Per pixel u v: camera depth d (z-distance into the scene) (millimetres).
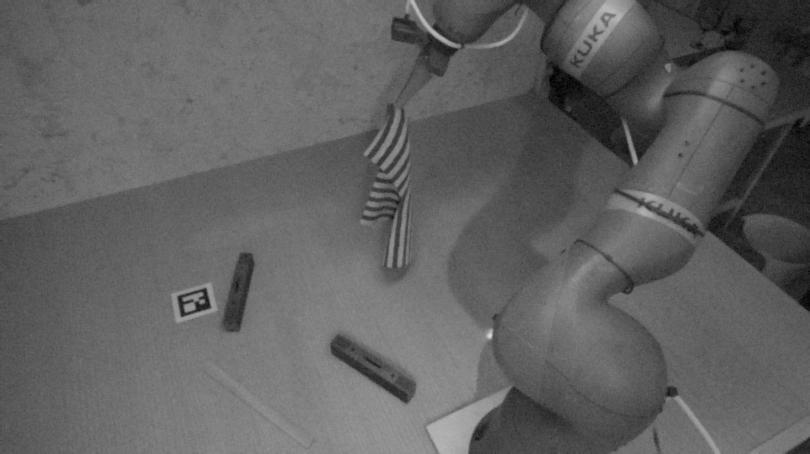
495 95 1940
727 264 1421
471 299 1299
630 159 2570
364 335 1213
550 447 803
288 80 1532
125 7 1231
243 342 1186
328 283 1315
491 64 1836
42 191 1420
